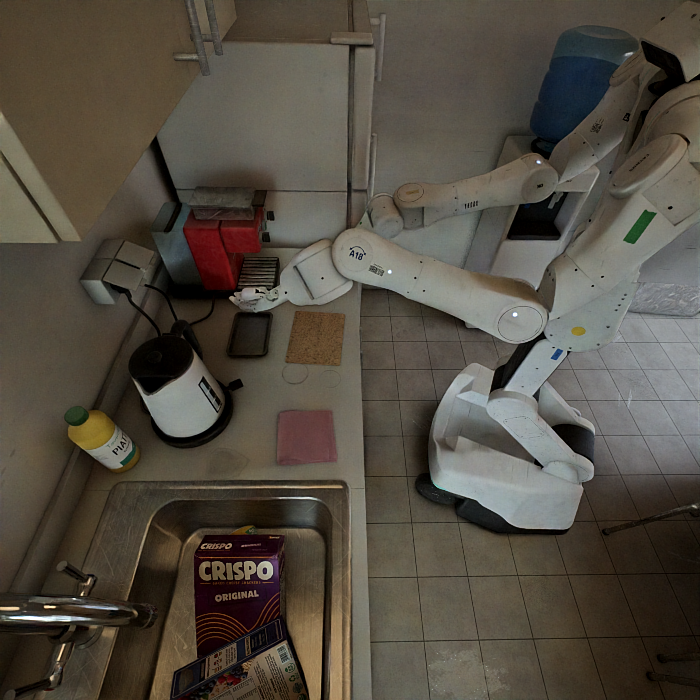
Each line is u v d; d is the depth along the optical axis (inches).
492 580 58.74
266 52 35.91
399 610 56.06
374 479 67.93
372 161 63.39
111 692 24.66
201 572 28.01
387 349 86.30
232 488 31.38
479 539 62.29
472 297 25.12
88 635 24.39
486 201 36.59
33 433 26.73
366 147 42.89
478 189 36.07
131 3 16.28
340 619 26.12
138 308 35.52
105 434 28.12
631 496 67.25
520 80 62.71
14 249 25.13
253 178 45.48
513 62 60.76
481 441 60.19
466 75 62.05
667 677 49.56
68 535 28.99
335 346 40.87
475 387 62.78
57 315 28.95
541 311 24.62
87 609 14.04
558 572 59.64
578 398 79.55
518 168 35.41
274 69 36.98
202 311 43.69
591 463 52.21
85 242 32.08
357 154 43.46
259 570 27.99
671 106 21.68
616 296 32.21
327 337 41.62
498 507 56.49
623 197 20.93
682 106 21.04
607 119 32.08
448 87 63.34
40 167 11.40
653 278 86.90
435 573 59.12
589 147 33.26
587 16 56.45
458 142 70.28
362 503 31.00
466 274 25.53
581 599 57.50
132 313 39.32
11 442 24.95
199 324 42.46
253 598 28.35
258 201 37.39
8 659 24.10
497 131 68.88
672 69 22.75
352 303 45.12
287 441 33.11
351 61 36.96
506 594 57.65
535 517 56.96
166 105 19.55
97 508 30.24
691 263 82.95
